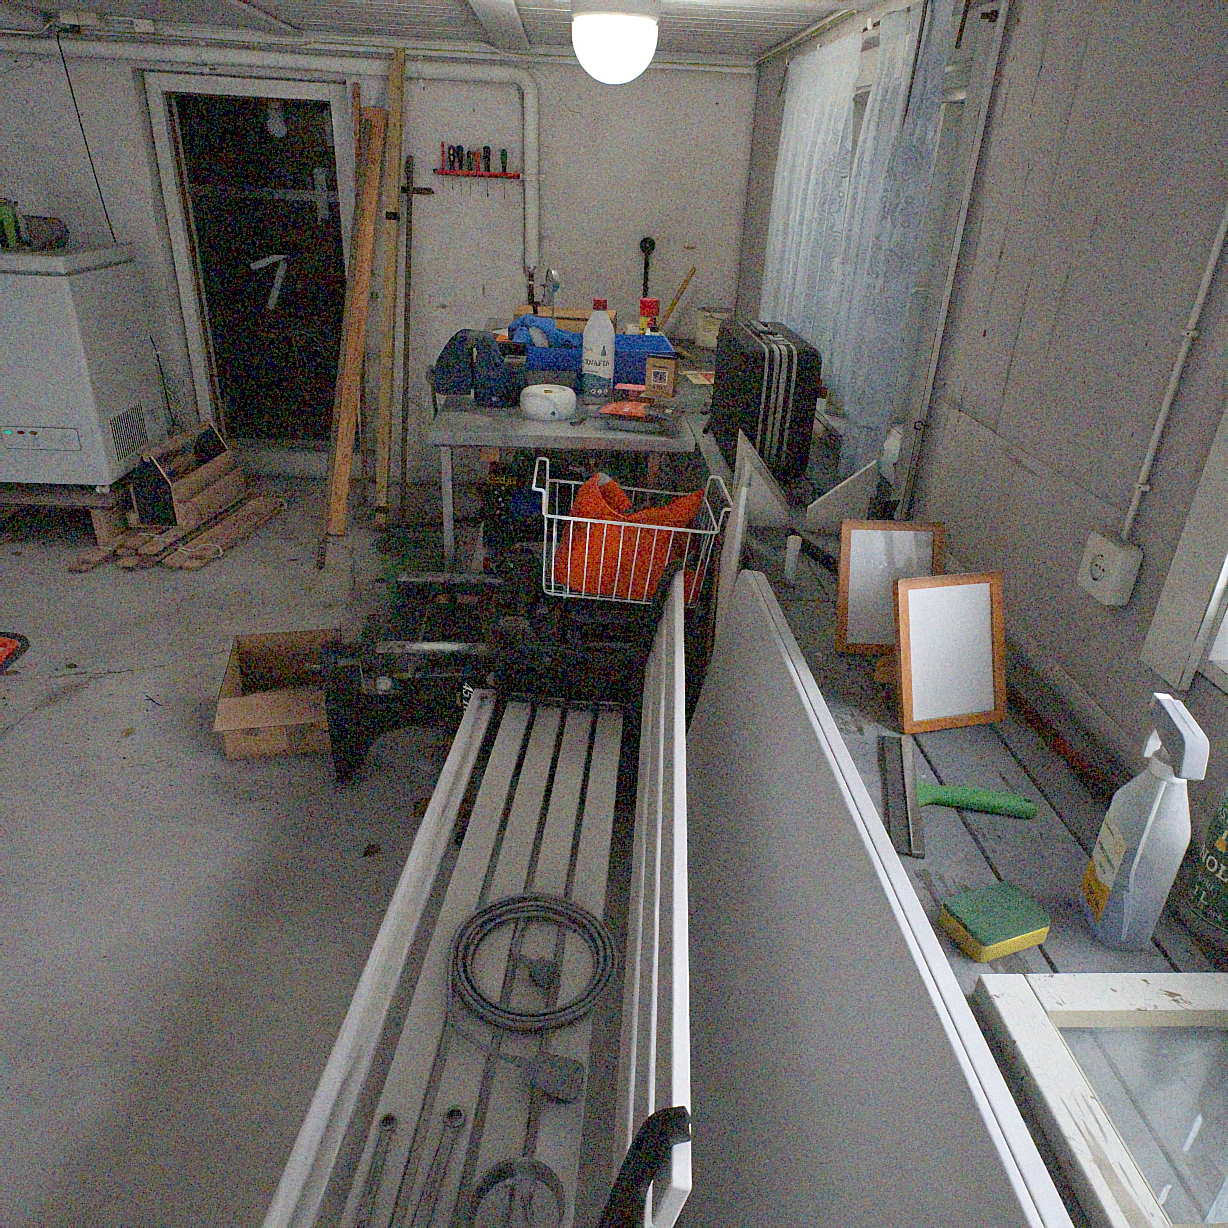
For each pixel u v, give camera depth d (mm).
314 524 4071
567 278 4239
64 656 2939
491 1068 1673
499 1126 1155
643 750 1632
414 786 2408
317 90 3962
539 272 4222
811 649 1559
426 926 1973
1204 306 1149
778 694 1448
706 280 4269
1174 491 1195
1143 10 1288
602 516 2045
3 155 3937
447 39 3792
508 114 3940
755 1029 1278
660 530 2087
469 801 2355
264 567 3628
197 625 3167
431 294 4245
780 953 1241
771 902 1308
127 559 3546
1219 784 1105
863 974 1001
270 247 4924
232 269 6531
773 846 1343
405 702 2266
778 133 3520
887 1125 898
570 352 2547
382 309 4267
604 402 2470
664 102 3945
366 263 3900
